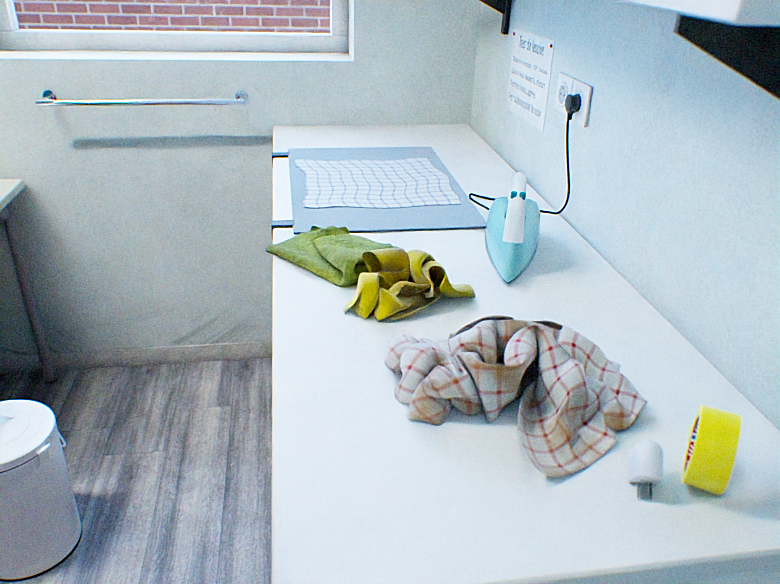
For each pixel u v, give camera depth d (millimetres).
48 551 1668
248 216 2298
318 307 1108
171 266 2340
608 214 1322
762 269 899
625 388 893
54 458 1620
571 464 789
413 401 855
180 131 2129
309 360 969
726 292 975
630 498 746
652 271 1171
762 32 709
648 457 734
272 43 2196
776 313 876
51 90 2013
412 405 854
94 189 2173
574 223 1480
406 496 739
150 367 2494
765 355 901
